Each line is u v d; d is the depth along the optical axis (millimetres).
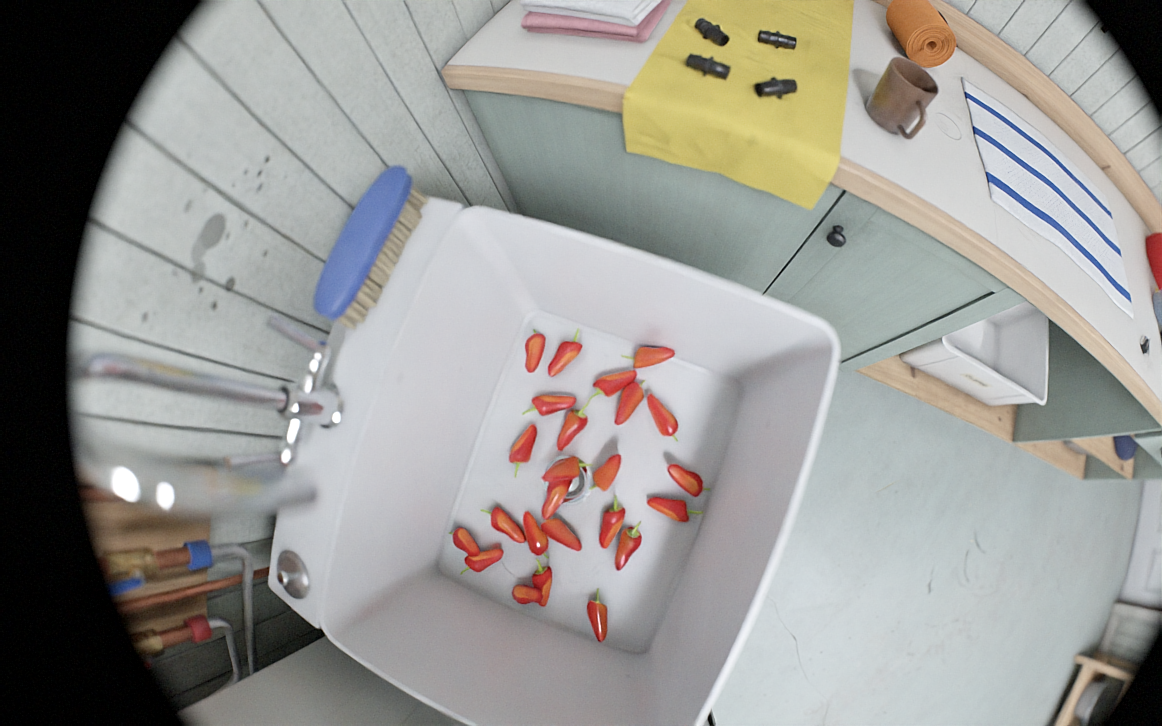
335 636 338
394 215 376
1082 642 1037
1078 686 868
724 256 832
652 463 686
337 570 365
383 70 368
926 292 640
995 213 432
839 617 1147
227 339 299
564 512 668
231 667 292
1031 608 1114
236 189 247
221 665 271
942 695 1056
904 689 1075
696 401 706
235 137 216
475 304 544
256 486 130
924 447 1259
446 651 432
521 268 563
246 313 319
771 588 1171
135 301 162
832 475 1240
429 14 371
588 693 462
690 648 455
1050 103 476
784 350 510
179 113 138
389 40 341
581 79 449
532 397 703
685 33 473
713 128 450
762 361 579
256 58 187
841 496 1228
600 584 645
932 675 1081
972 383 1083
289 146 293
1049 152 475
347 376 392
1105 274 424
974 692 1045
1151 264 445
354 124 372
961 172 443
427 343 461
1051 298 412
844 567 1182
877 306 773
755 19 488
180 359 234
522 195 856
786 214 614
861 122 448
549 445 688
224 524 320
